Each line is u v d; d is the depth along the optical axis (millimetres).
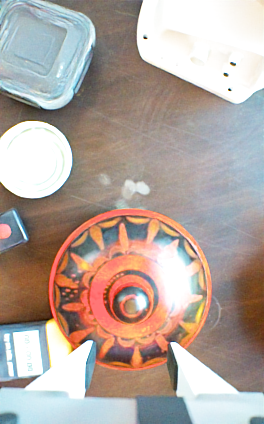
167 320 355
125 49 474
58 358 430
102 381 457
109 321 349
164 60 465
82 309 354
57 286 371
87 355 168
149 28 466
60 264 375
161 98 473
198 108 475
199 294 372
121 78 472
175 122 473
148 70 474
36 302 457
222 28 387
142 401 94
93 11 474
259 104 479
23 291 457
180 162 472
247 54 401
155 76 474
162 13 420
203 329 465
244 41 389
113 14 475
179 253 368
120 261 353
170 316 355
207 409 93
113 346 356
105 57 472
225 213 472
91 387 456
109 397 457
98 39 473
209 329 466
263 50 388
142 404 93
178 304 357
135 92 472
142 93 473
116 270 351
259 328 468
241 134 476
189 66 466
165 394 460
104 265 353
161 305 352
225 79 467
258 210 474
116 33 474
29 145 455
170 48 459
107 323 350
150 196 468
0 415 83
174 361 165
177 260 363
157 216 388
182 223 469
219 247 470
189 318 366
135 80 473
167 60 466
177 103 474
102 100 470
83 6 473
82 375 151
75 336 366
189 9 396
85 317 354
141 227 370
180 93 475
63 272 368
